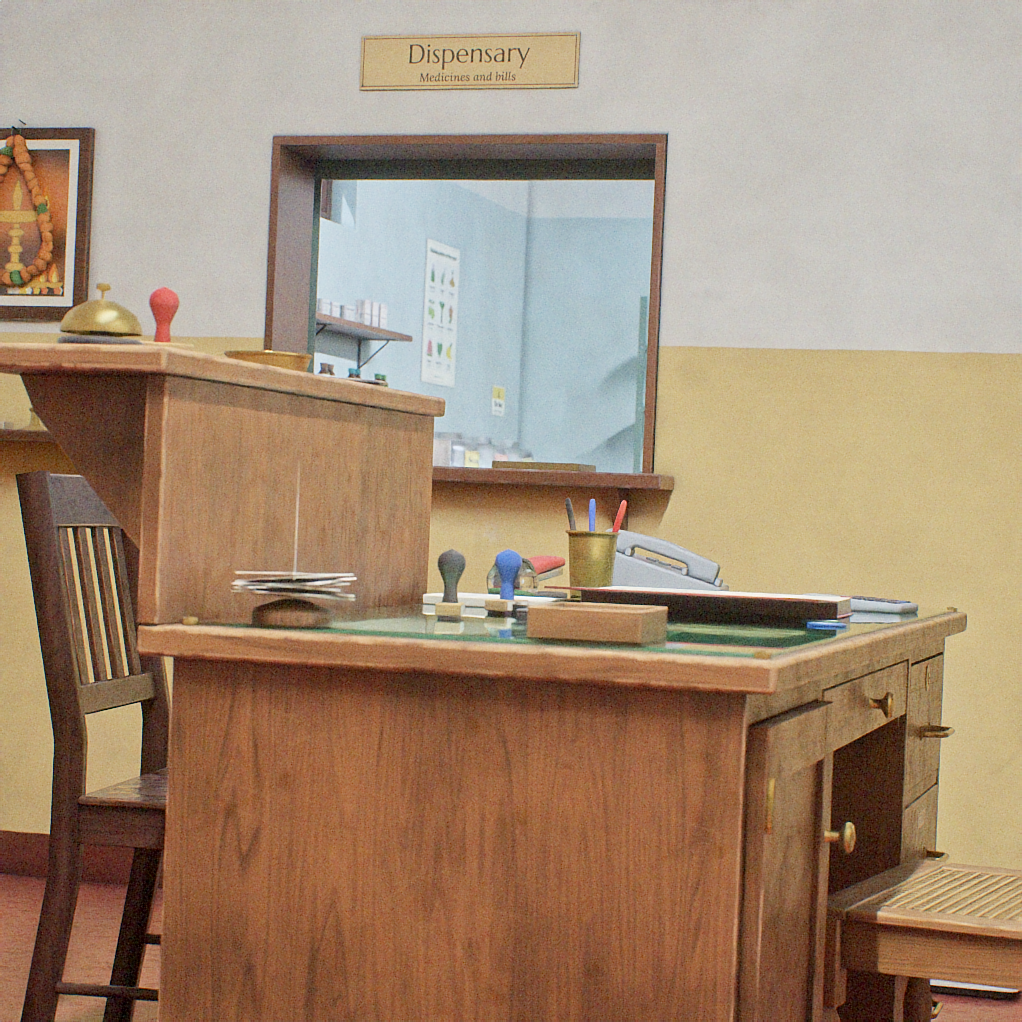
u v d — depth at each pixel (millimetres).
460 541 5176
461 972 2197
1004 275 4845
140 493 2340
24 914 4969
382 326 9125
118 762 5408
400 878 2215
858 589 4924
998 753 4838
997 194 4851
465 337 10559
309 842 2242
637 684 2132
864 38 4933
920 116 4898
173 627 2265
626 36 5081
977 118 4864
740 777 2123
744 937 2143
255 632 2241
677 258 5043
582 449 11312
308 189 5466
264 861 2255
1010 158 4844
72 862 3409
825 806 2462
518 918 2181
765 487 4983
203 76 5366
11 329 5499
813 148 4962
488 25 5171
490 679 2192
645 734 2149
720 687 2109
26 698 5477
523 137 5133
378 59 5237
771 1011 2255
